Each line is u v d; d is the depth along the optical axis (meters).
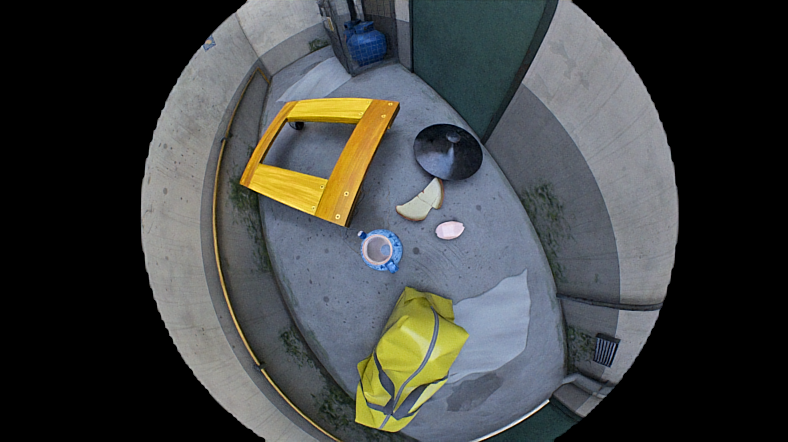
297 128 0.937
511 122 0.597
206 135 0.350
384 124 0.656
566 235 0.550
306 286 0.738
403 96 0.997
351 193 0.590
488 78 0.544
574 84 0.210
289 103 0.747
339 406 0.424
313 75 1.162
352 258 0.771
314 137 0.939
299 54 1.293
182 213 0.197
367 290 0.737
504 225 0.791
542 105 0.392
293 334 0.608
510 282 0.724
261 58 0.897
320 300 0.723
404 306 0.537
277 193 0.601
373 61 1.078
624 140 0.132
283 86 1.177
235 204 0.609
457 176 0.749
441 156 0.746
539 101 0.393
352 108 0.689
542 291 0.699
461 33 0.436
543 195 0.625
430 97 0.991
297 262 0.767
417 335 0.397
